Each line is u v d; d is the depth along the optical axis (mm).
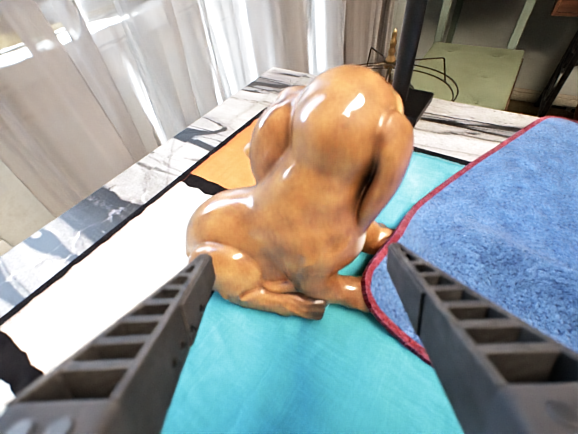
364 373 171
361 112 115
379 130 118
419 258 110
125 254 243
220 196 182
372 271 191
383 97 118
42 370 189
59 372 71
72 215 280
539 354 67
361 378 169
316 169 132
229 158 314
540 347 68
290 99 137
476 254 202
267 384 172
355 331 186
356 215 154
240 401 167
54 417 60
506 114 322
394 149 119
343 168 127
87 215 278
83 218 276
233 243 177
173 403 170
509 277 190
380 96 117
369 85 117
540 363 68
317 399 165
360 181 141
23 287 232
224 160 313
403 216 243
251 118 363
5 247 551
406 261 108
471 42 1755
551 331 173
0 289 233
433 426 152
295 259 160
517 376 70
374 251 217
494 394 60
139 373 70
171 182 297
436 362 86
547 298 179
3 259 252
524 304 183
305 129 123
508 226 222
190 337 99
